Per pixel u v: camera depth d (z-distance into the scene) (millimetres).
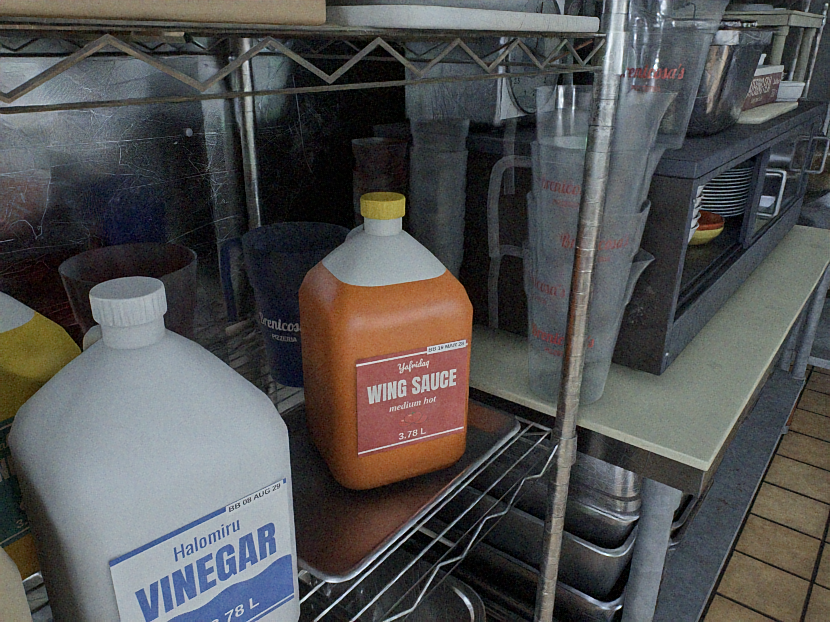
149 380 417
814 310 2270
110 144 849
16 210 783
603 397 888
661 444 788
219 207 1016
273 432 454
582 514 1035
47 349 551
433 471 720
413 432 684
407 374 655
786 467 2273
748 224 1229
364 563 575
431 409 683
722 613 1694
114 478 386
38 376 544
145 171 897
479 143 970
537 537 1096
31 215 796
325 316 640
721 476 1833
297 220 1150
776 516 2040
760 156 1216
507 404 919
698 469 776
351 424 655
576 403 784
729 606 1715
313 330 682
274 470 456
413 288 641
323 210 1198
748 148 1005
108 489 384
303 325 717
